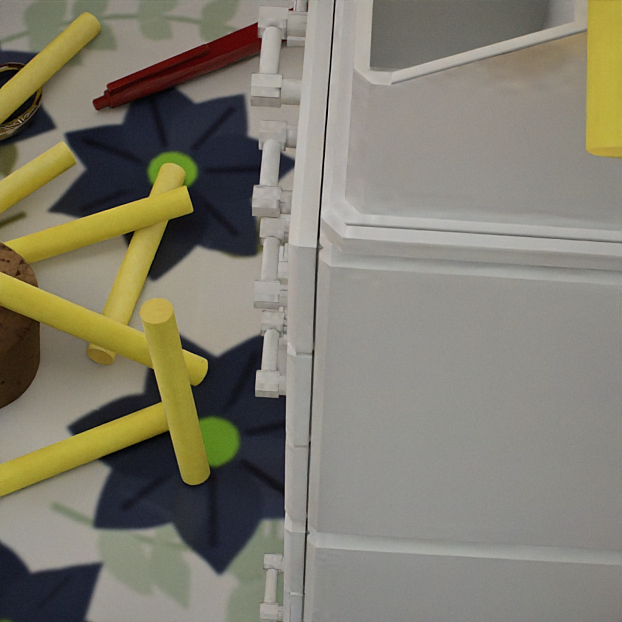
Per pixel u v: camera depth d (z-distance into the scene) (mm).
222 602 525
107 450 546
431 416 281
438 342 261
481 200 235
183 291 587
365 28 221
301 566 342
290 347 274
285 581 352
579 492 302
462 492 304
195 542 536
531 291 248
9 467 537
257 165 617
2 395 552
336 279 248
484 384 271
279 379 361
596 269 245
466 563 330
